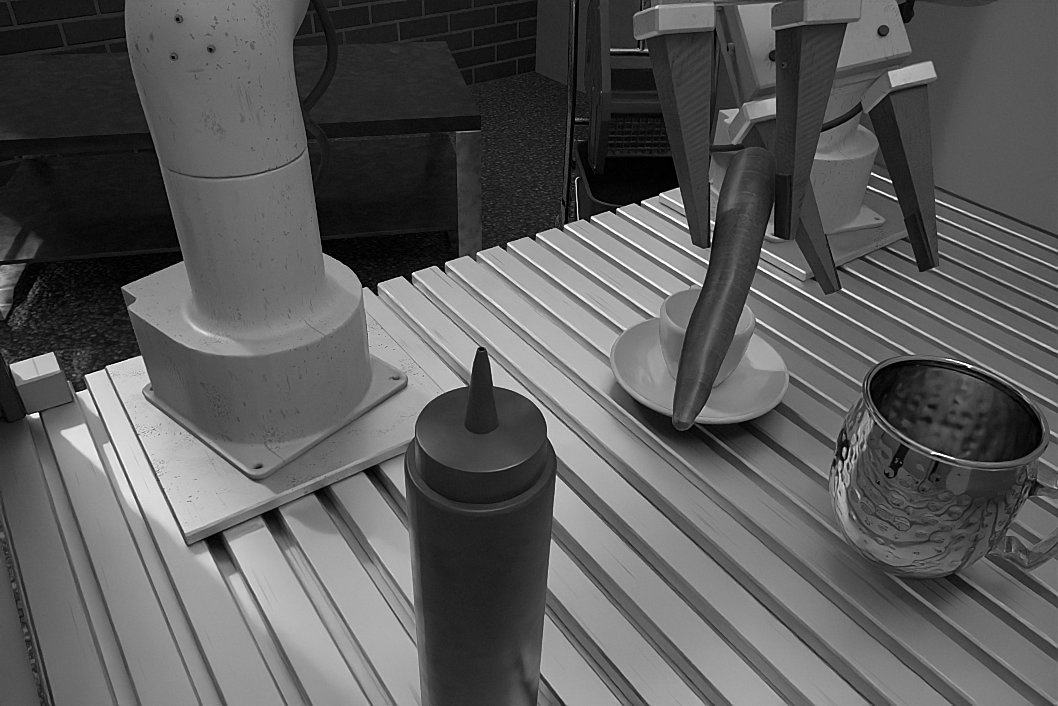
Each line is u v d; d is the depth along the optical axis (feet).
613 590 1.481
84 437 1.743
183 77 1.289
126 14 1.287
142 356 1.814
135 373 1.872
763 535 1.592
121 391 1.819
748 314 1.825
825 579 1.492
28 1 7.622
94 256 6.197
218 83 1.302
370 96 6.452
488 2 10.649
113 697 1.275
